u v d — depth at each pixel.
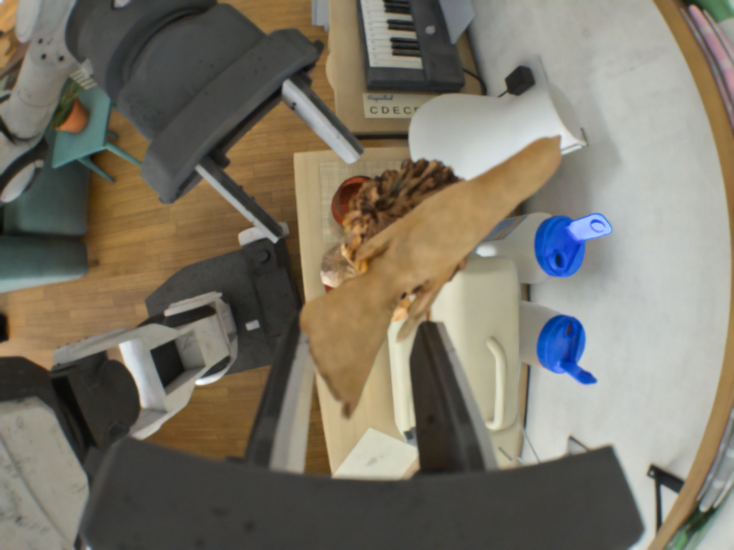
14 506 0.060
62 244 0.840
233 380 1.295
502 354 0.345
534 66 0.508
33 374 0.171
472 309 0.367
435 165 0.122
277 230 0.166
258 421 0.059
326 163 0.595
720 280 0.217
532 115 0.193
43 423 0.150
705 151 0.208
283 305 1.132
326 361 0.084
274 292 1.125
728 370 0.112
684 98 0.213
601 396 0.456
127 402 0.346
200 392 1.271
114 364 0.345
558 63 0.446
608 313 0.448
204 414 1.276
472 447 0.057
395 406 0.606
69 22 0.073
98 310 1.168
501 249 0.498
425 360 0.087
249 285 1.130
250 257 1.099
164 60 0.111
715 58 0.078
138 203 1.188
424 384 0.085
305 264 0.600
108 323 1.181
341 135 0.163
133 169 1.173
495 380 0.378
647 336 0.357
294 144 1.294
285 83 0.143
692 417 0.242
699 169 0.228
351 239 0.137
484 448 0.056
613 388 0.427
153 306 1.069
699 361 0.248
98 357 0.329
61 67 0.129
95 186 1.136
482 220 0.085
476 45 0.706
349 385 0.086
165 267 1.227
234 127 0.148
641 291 0.371
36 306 1.080
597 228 0.370
